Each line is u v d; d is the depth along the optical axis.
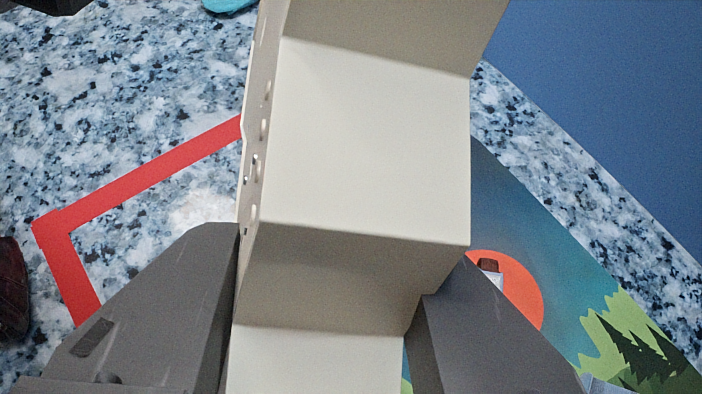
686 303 0.523
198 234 0.153
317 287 0.130
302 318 0.140
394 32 0.123
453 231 0.123
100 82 0.634
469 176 0.128
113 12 0.701
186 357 0.110
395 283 0.132
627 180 0.583
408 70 0.130
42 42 0.668
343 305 0.137
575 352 0.489
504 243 0.546
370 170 0.120
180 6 0.711
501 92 0.658
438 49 0.127
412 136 0.125
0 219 0.531
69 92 0.624
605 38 0.511
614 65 0.519
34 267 0.506
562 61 0.577
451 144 0.128
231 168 0.579
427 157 0.125
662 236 0.563
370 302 0.137
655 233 0.565
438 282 0.134
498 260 0.536
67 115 0.606
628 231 0.564
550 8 0.551
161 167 0.575
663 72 0.473
